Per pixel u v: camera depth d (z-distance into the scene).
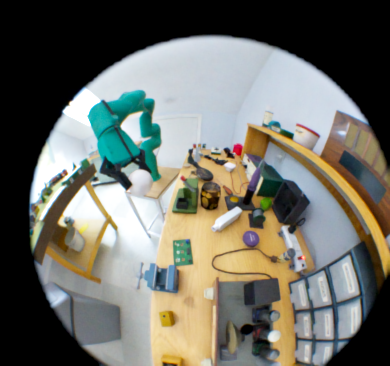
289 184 0.409
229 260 0.352
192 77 0.606
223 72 0.531
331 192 0.266
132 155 0.220
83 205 1.394
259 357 0.124
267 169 0.568
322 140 0.267
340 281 0.132
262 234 0.427
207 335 0.202
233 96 0.939
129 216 1.379
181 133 1.590
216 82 0.701
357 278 0.099
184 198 0.460
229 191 0.538
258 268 0.339
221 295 0.240
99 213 1.337
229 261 0.350
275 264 0.349
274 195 0.569
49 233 0.211
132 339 0.490
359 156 0.075
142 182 0.234
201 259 0.346
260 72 0.432
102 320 0.371
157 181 0.793
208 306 0.258
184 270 0.318
